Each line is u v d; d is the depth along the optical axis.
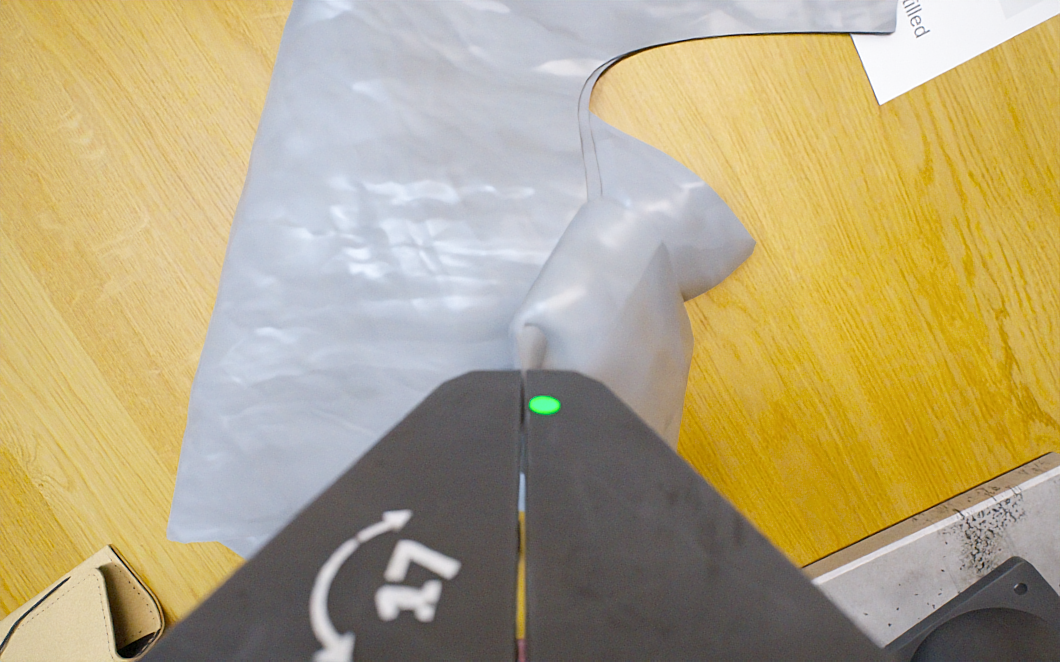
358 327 0.174
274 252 0.170
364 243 0.166
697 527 0.057
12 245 0.212
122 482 0.226
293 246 0.169
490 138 0.166
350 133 0.164
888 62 0.186
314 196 0.166
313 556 0.052
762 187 0.195
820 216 0.195
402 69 0.167
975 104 0.187
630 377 0.120
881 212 0.194
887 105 0.188
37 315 0.216
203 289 0.211
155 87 0.200
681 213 0.161
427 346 0.172
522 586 0.224
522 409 0.085
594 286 0.102
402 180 0.163
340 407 0.188
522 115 0.172
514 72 0.176
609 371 0.111
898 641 0.206
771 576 0.051
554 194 0.161
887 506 0.211
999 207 0.192
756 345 0.204
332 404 0.188
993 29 0.182
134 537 0.230
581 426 0.076
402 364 0.177
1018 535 0.198
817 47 0.187
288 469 0.194
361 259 0.167
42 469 0.227
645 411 0.131
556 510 0.059
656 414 0.137
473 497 0.061
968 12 0.182
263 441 0.190
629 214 0.105
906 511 0.211
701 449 0.211
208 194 0.205
